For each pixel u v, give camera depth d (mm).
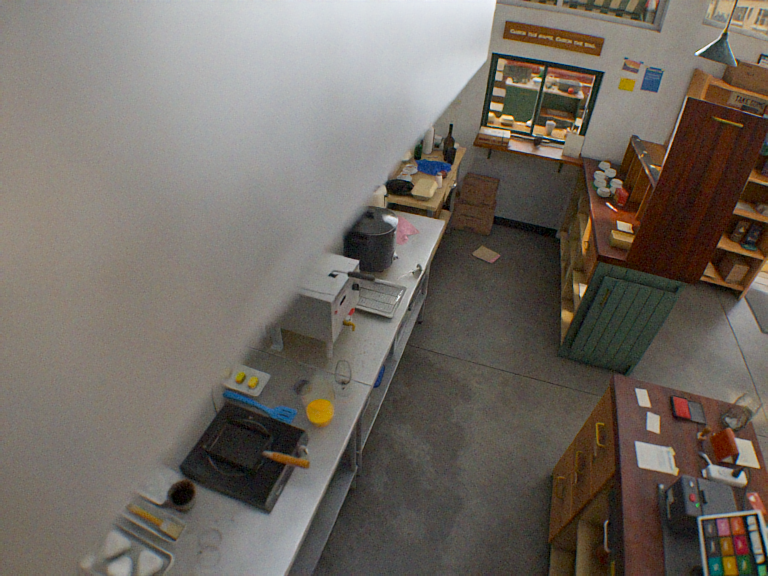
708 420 1537
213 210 238
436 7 595
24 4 108
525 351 3058
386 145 532
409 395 2707
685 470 1366
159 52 168
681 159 2011
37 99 123
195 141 208
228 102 224
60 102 132
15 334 137
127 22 148
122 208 174
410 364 2912
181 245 218
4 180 120
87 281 165
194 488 1219
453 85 894
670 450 1431
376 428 2505
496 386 2795
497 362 2963
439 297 3488
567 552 1867
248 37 223
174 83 183
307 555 1729
